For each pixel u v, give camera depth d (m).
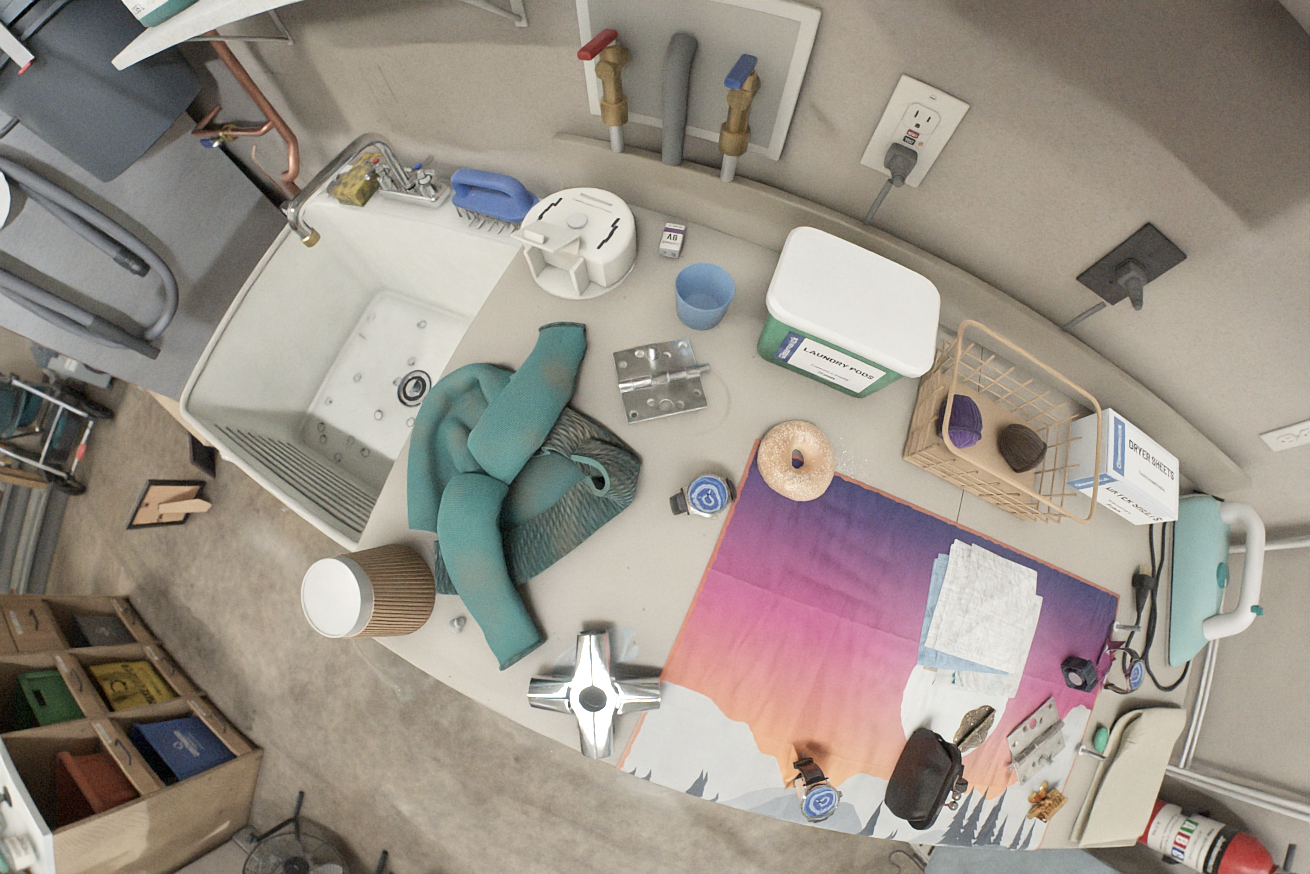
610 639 0.385
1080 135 0.222
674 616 0.405
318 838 0.932
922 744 0.334
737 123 0.354
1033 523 0.420
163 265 0.603
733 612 0.404
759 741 0.367
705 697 0.381
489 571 0.366
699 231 0.525
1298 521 0.317
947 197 0.362
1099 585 0.394
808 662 0.388
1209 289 0.235
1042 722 0.347
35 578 1.086
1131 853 0.372
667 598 0.409
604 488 0.388
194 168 0.612
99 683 0.808
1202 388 0.327
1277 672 0.277
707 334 0.484
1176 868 0.261
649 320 0.489
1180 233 0.220
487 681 0.386
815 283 0.365
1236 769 0.269
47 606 0.748
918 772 0.314
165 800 0.606
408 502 0.409
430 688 1.179
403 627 0.367
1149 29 0.115
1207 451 0.356
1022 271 0.387
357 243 0.736
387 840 1.009
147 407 1.458
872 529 0.423
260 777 1.035
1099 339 0.393
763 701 0.379
